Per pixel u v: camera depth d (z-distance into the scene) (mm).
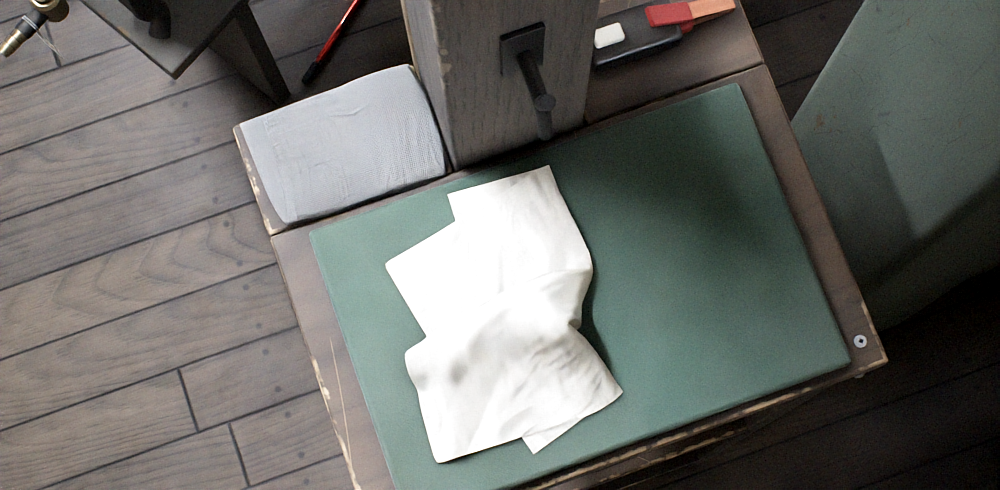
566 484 1375
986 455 1894
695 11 1023
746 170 1007
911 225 1192
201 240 1955
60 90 1996
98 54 2005
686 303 989
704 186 1005
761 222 1000
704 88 1031
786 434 1901
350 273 995
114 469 1897
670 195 1004
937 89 1043
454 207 1002
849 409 1906
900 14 1062
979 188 1034
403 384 980
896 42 1088
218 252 1951
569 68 894
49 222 1961
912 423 1902
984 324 1927
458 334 968
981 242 1298
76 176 1973
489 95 889
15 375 1921
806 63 1997
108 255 1952
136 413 1911
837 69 1237
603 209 1002
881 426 1902
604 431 973
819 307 988
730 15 1041
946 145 1062
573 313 963
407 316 989
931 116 1071
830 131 1313
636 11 1021
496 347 969
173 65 1598
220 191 1967
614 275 993
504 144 1001
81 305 1939
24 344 1929
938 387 1911
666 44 1021
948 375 1914
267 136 1021
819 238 1010
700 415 976
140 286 1943
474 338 967
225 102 1991
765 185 1005
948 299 1933
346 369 994
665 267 994
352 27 2011
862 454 1895
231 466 1897
